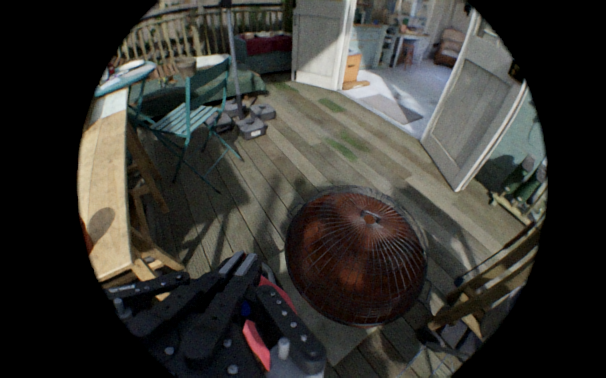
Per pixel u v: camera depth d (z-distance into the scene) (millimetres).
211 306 90
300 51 2813
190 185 1509
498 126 1246
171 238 1195
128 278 796
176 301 89
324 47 2661
